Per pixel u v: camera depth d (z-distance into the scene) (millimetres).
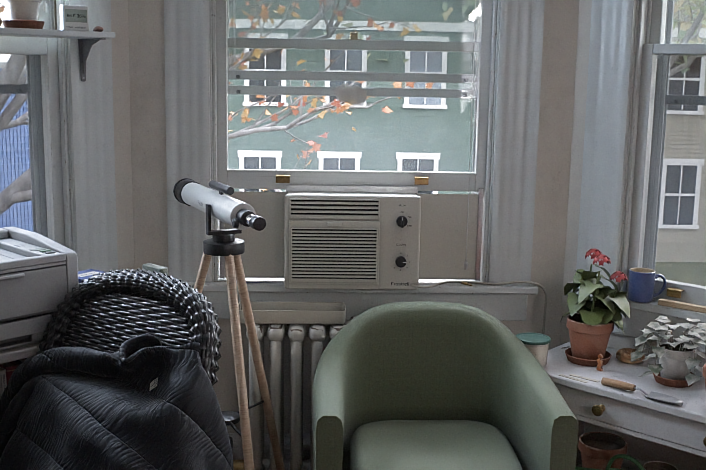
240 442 3015
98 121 2720
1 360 2175
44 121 2737
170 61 2774
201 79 2788
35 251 2294
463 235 2949
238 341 2320
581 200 2862
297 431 2784
